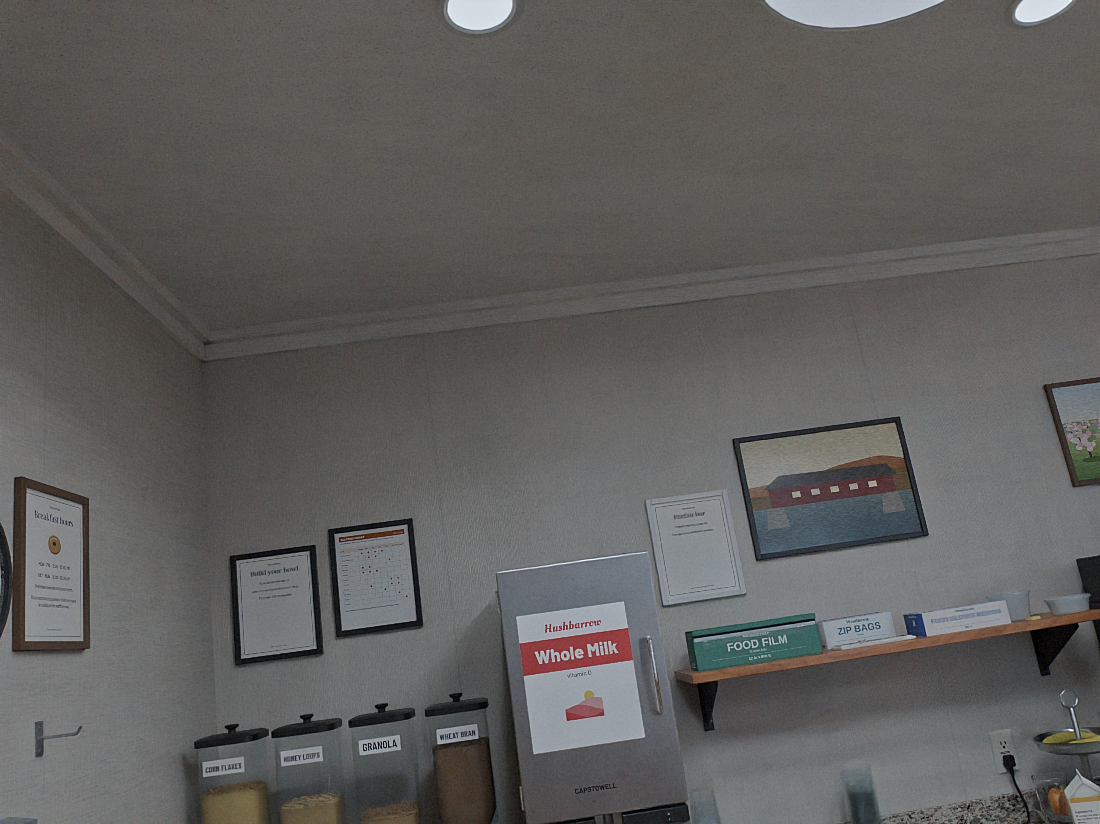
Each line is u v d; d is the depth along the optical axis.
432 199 2.017
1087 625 2.458
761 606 2.452
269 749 2.320
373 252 2.238
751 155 2.022
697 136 1.909
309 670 2.377
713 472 2.551
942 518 2.531
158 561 2.096
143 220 1.920
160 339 2.293
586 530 2.497
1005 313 2.708
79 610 1.666
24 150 1.603
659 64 1.639
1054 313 2.712
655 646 1.913
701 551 2.480
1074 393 2.634
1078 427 2.605
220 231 2.019
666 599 2.435
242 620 2.399
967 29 1.655
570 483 2.532
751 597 2.458
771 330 2.673
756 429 2.588
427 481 2.523
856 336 2.675
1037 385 2.647
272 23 1.390
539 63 1.588
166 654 2.068
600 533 2.496
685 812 1.828
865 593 2.468
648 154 1.955
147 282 2.142
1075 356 2.676
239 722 2.336
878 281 2.726
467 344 2.637
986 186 2.354
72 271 1.835
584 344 2.646
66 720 1.578
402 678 2.377
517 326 2.656
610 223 2.267
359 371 2.606
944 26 1.637
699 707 2.376
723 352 2.650
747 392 2.618
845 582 2.475
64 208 1.763
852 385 2.632
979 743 2.366
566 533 2.493
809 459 2.559
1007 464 2.579
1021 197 2.456
